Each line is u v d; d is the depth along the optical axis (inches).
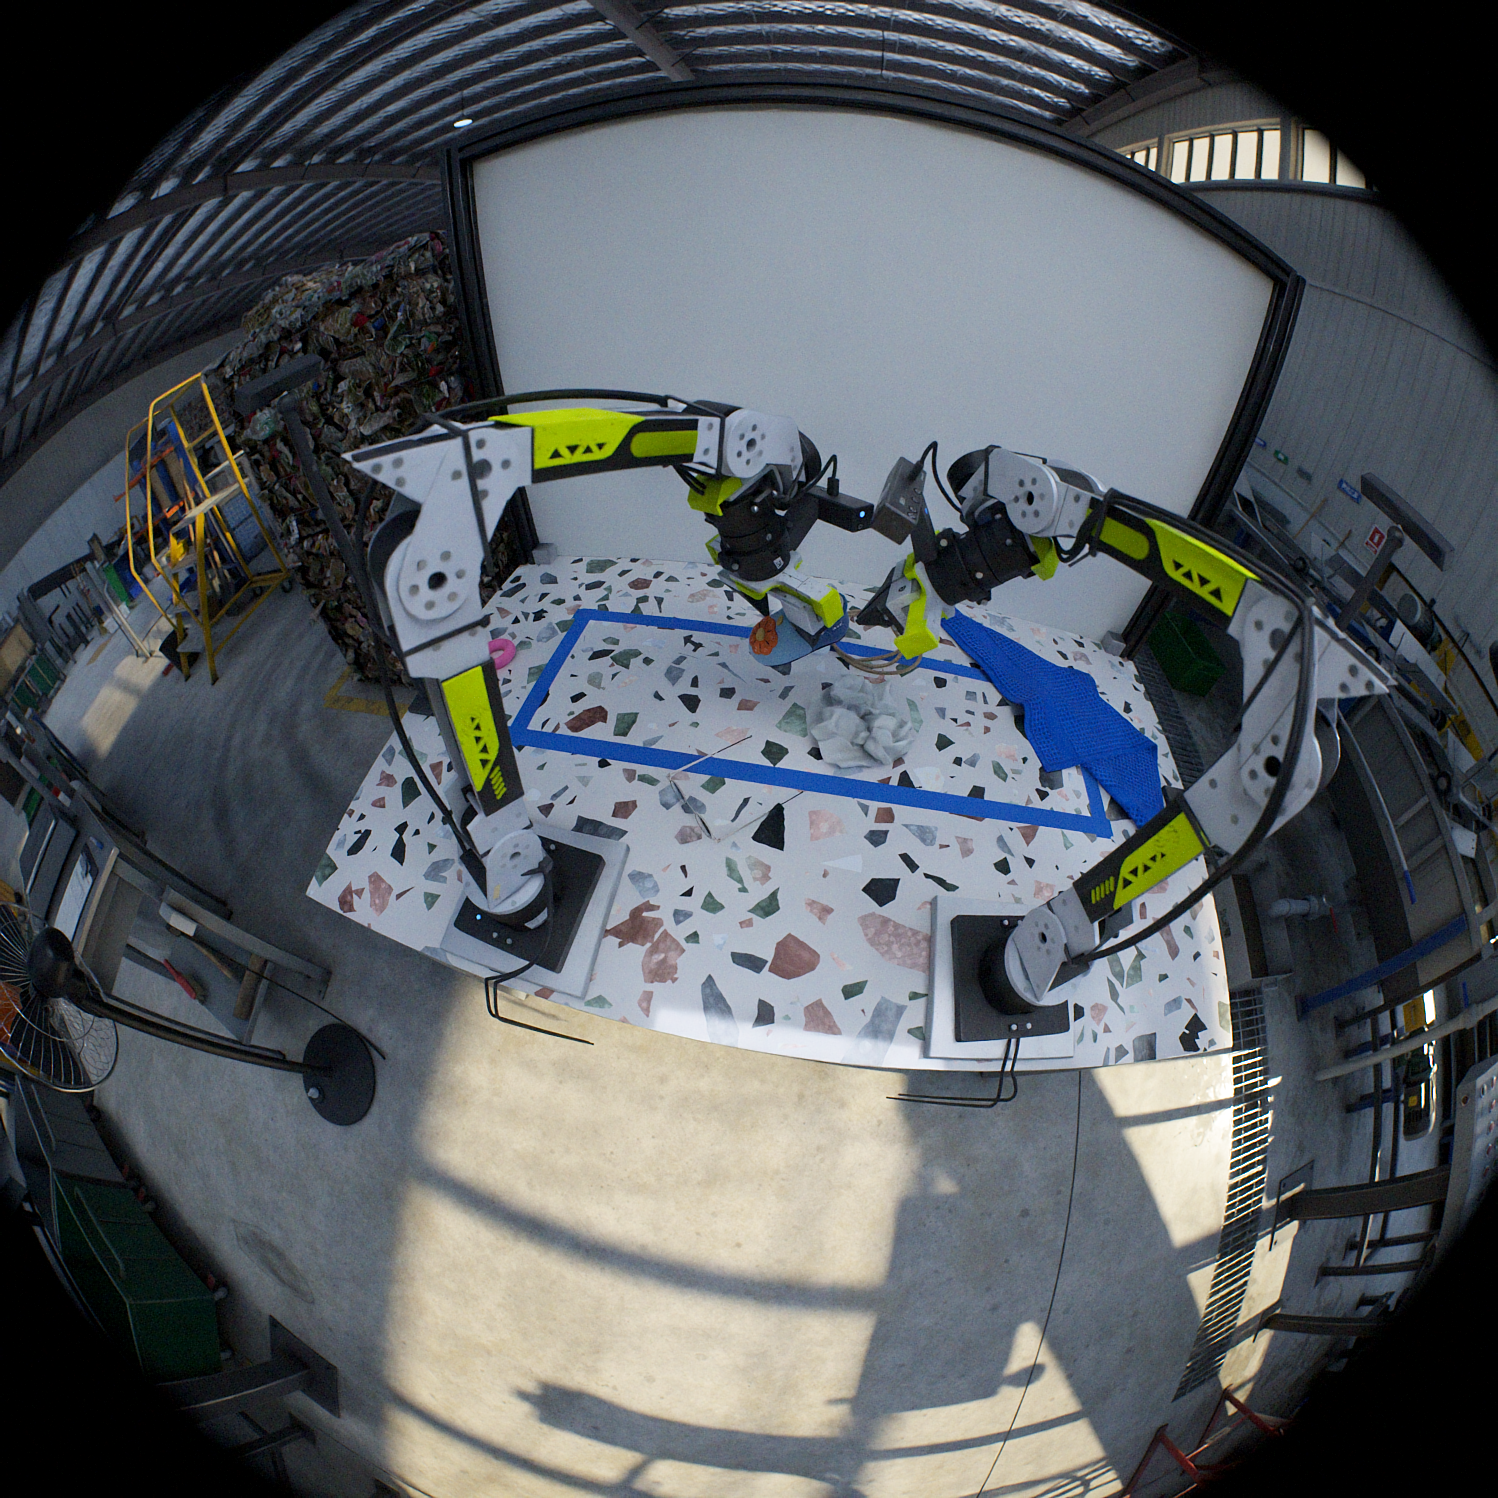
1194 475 19.99
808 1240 32.33
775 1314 27.15
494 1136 36.87
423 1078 39.31
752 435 12.32
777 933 20.51
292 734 66.71
